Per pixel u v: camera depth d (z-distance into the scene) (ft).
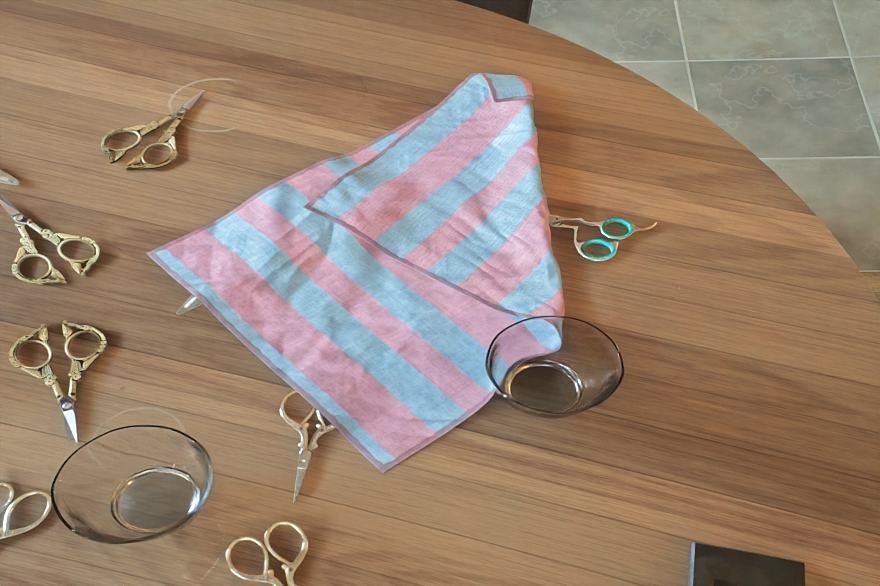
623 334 2.542
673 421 2.406
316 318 2.541
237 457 2.326
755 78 6.399
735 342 2.537
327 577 2.177
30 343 2.487
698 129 2.947
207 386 2.429
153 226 2.699
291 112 2.949
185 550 2.204
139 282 2.596
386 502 2.273
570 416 2.406
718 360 2.505
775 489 2.318
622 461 2.344
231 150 2.860
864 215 5.795
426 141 2.889
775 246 2.711
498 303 2.572
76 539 2.215
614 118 2.966
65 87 2.974
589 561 2.210
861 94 6.329
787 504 2.299
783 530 2.264
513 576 2.187
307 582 2.170
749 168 2.866
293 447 2.343
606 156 2.882
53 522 2.235
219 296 2.543
